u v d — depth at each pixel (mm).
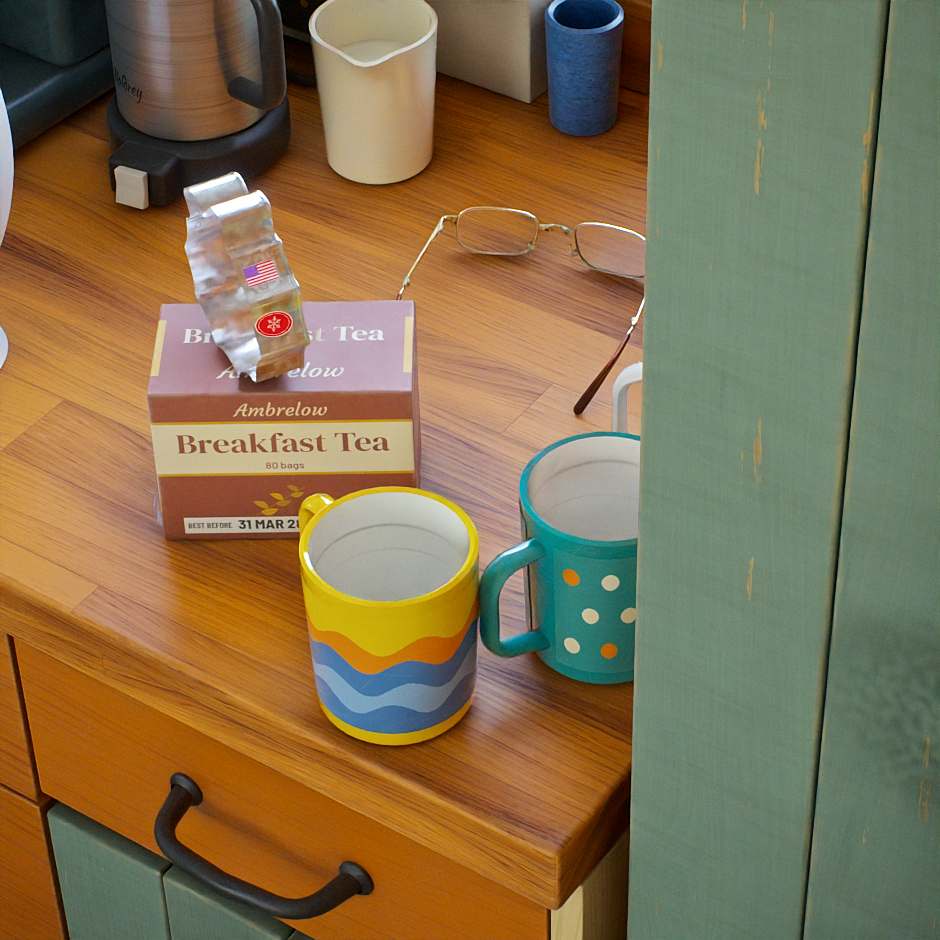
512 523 1339
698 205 932
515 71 1632
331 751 1225
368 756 1216
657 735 1112
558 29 1565
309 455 1298
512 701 1241
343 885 1304
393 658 1177
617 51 1582
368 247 1528
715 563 1031
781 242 919
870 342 920
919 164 865
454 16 1636
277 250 1230
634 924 1198
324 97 1548
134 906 1470
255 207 1226
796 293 928
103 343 1463
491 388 1424
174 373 1286
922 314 900
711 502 1013
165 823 1339
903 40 841
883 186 879
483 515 1344
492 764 1210
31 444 1397
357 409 1279
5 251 1534
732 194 920
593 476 1257
